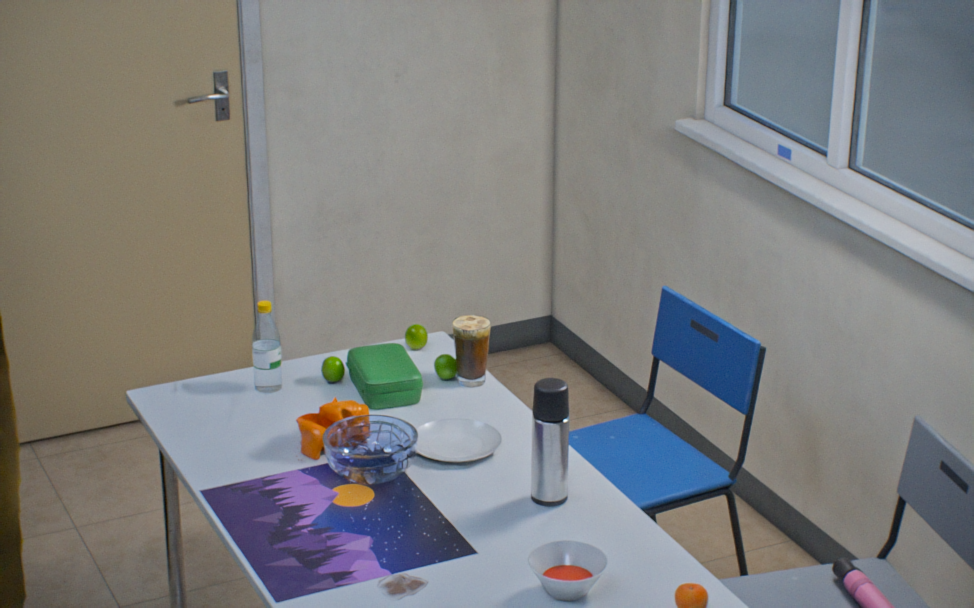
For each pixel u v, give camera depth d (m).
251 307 5.812
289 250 5.793
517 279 6.195
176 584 4.481
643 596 3.528
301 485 3.917
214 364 5.830
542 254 6.202
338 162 5.754
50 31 5.230
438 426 4.137
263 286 5.785
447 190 5.956
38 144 5.333
